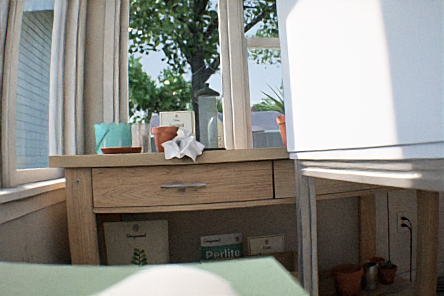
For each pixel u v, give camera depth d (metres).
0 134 0.873
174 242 1.687
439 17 0.390
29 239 0.934
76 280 0.278
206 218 1.721
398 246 1.836
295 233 1.769
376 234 1.826
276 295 0.245
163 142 1.162
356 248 1.802
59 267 0.312
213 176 1.145
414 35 0.446
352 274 1.311
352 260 1.792
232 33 1.857
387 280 1.403
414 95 0.455
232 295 0.204
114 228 1.372
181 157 1.099
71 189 1.079
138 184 1.111
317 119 0.815
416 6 0.434
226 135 1.831
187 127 1.568
